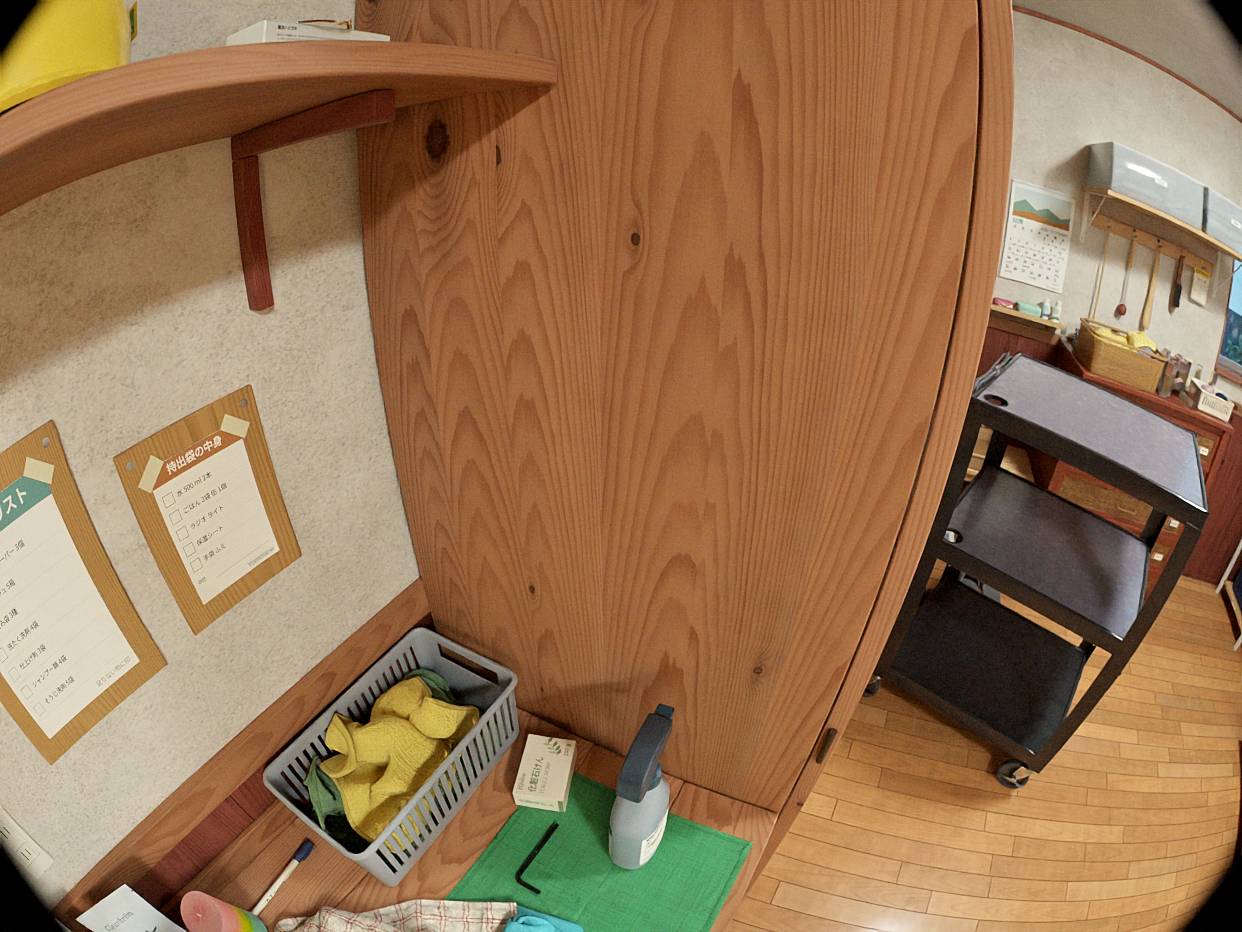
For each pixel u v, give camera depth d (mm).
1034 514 1415
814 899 1099
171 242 350
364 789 538
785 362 387
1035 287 1971
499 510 592
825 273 347
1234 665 1350
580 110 368
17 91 67
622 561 541
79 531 313
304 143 436
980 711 1364
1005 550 1282
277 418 502
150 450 373
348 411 586
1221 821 714
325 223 491
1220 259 1366
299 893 465
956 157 274
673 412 446
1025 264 1947
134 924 229
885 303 337
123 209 297
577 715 709
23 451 254
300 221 464
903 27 249
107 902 213
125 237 307
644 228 390
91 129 129
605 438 487
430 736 607
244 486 473
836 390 378
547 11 339
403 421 606
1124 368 1541
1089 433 1029
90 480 324
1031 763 1192
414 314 529
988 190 282
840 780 1420
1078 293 1873
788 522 440
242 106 228
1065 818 1122
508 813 617
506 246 448
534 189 414
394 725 575
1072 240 1795
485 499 595
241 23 317
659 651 575
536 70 335
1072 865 963
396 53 236
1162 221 1476
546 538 577
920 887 1070
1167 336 1689
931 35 244
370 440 626
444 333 521
